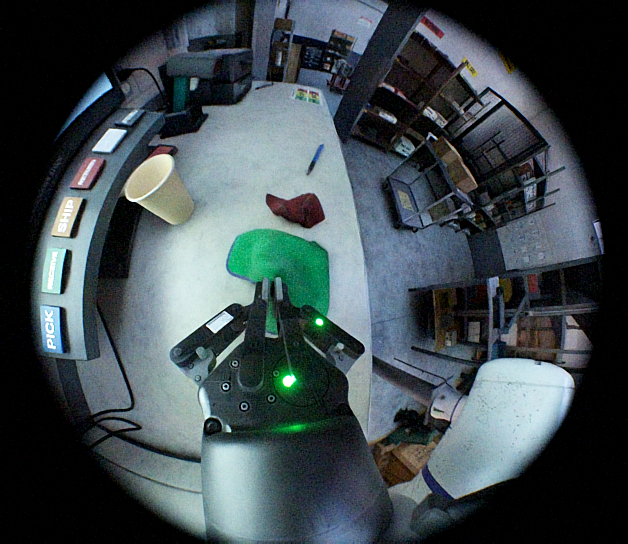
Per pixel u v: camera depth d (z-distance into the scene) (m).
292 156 0.261
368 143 1.893
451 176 0.836
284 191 0.240
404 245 1.599
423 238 1.754
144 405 0.103
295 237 0.199
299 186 0.250
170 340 0.151
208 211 0.199
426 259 1.691
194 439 0.117
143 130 0.082
